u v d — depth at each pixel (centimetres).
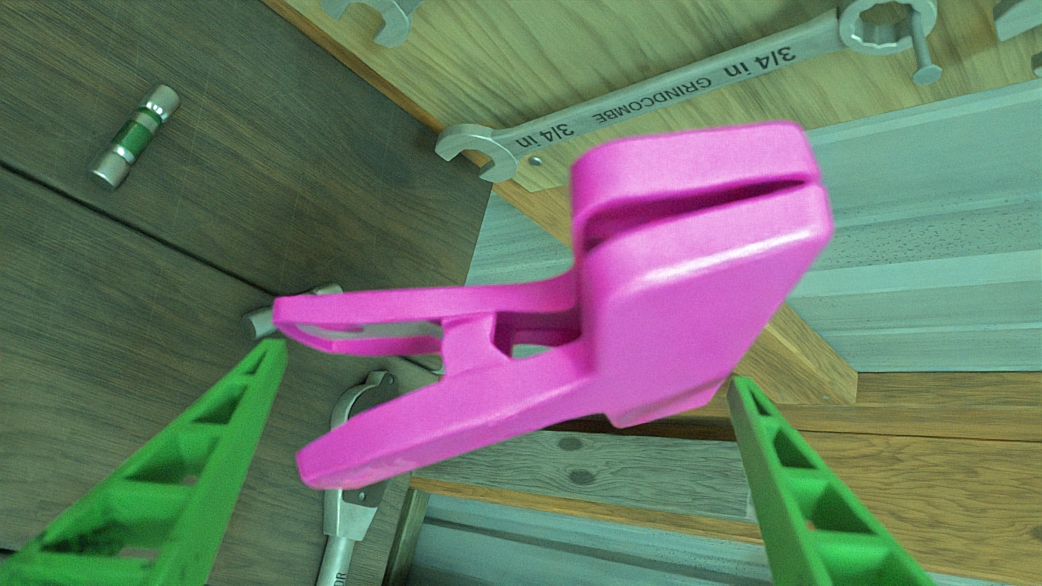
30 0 31.0
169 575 10.5
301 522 38.3
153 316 33.7
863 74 32.4
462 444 14.7
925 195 49.1
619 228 10.5
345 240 41.5
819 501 13.5
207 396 13.7
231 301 36.4
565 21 33.6
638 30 33.1
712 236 8.0
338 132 41.7
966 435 79.5
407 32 32.3
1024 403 68.8
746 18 31.0
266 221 38.1
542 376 13.1
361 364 41.7
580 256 10.2
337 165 41.5
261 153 38.2
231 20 37.5
